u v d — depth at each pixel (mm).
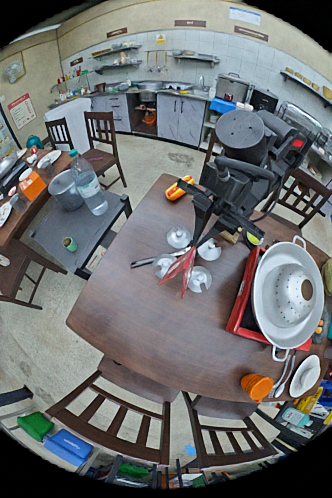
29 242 1341
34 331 933
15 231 578
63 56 1010
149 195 623
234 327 339
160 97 1430
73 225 641
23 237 1368
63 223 647
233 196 143
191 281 378
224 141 146
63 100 1811
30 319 979
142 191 1623
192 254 244
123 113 1824
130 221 566
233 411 406
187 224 562
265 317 314
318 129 799
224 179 131
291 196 1695
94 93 1635
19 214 596
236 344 375
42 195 681
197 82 1416
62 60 1110
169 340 390
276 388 267
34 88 1220
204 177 151
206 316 421
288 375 284
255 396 229
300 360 304
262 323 308
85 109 1433
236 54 754
